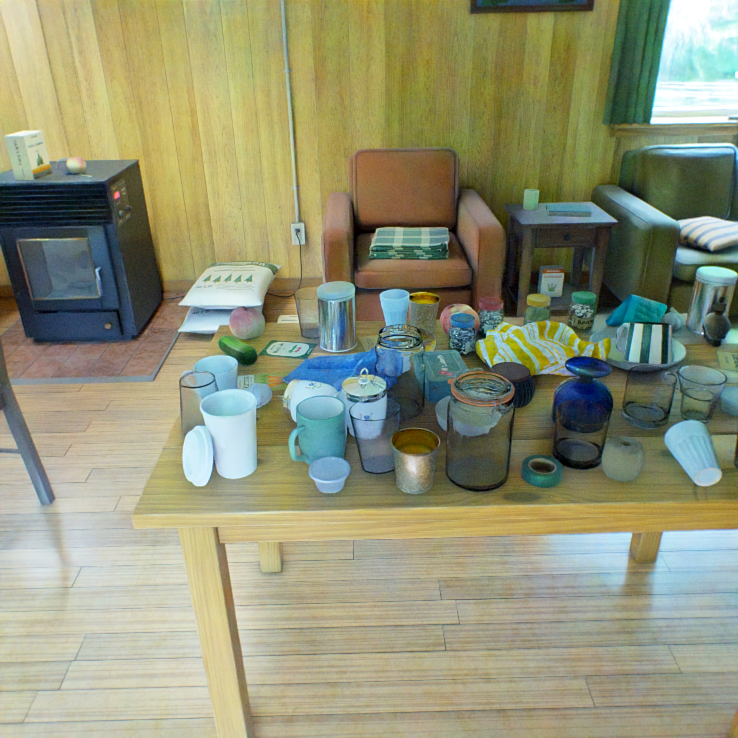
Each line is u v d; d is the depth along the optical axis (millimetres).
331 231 2966
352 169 3482
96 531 2096
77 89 3482
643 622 1737
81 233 3070
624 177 3597
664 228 2966
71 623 1771
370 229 3503
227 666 1241
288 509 1022
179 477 1101
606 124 3519
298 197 3759
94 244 3095
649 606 1785
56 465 2421
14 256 3115
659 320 1553
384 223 3475
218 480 1092
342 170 3695
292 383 1218
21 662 1663
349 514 1023
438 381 1278
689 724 1482
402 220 3468
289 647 1688
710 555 1951
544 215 3187
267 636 1720
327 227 3010
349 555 1978
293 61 3438
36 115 3537
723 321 1476
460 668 1623
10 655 1682
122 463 2424
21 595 1862
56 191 3030
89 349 3279
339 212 3234
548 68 3473
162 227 3825
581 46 3428
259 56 3424
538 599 1814
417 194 3420
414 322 1587
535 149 3660
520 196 3777
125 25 3349
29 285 3180
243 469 1091
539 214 3206
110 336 3361
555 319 1660
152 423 2668
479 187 3750
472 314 1515
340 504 1031
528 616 1763
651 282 3074
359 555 1979
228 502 1040
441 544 2014
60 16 3326
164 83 3476
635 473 1052
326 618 1769
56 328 3308
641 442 1167
